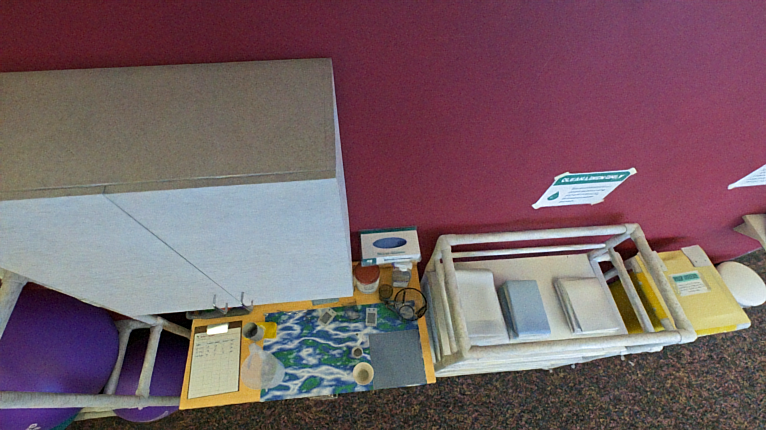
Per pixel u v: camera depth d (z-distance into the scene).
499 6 0.644
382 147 0.970
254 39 0.656
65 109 0.619
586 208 1.441
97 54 0.652
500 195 1.275
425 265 1.877
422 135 0.941
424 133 0.935
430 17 0.650
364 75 0.751
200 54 0.672
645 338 1.247
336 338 1.593
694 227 1.755
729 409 2.276
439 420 2.219
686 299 1.657
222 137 0.591
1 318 0.891
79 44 0.632
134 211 0.581
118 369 1.490
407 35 0.678
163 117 0.613
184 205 0.579
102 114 0.614
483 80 0.794
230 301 1.083
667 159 1.166
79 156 0.566
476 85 0.805
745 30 0.742
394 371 1.525
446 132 0.940
